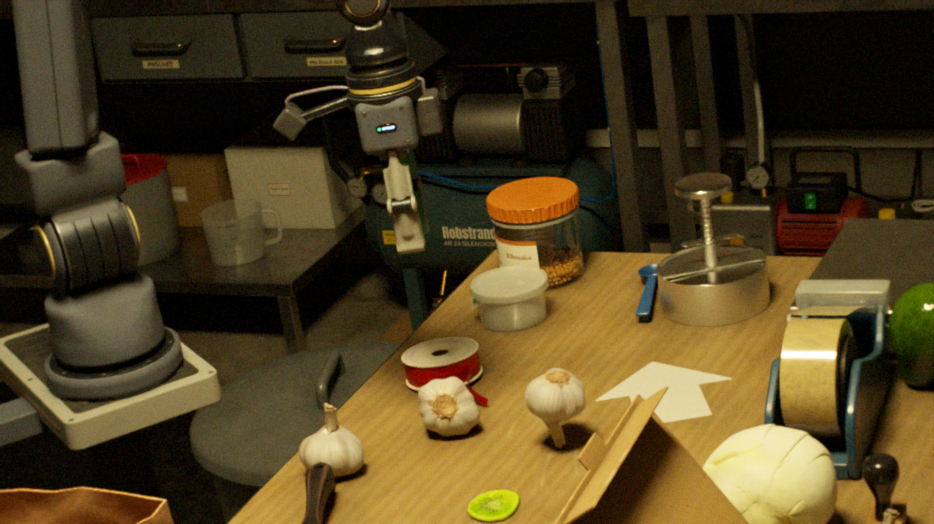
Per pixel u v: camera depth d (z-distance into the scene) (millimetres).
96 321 1953
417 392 2110
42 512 1216
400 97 1868
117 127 5106
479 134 4225
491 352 2176
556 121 4144
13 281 4635
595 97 4563
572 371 2104
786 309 2172
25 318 4952
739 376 2039
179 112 5015
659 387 2039
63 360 1974
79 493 1200
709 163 4419
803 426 1821
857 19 4259
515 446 1967
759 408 1969
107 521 1198
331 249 4500
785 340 1820
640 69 4494
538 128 4165
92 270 1936
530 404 1923
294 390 2946
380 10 1846
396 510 1882
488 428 2011
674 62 3809
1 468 4187
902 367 1947
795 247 3965
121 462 2143
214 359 4561
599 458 1508
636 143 3915
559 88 4133
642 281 2296
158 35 4176
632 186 3922
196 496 3952
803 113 4387
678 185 2158
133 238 1951
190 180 4708
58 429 1959
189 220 4754
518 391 2078
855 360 1831
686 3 3701
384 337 4539
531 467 1923
